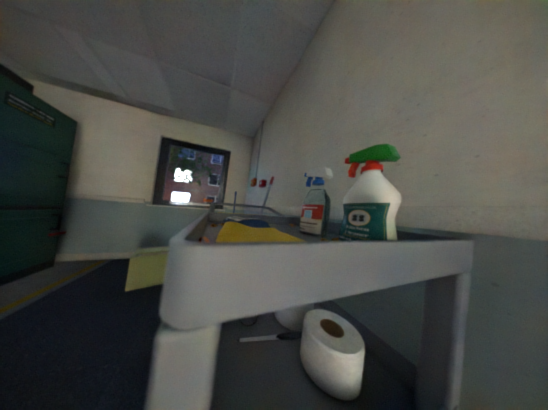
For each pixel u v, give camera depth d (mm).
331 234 432
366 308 390
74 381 499
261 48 932
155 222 1692
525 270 203
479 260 238
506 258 217
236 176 2021
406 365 253
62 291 966
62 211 1308
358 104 498
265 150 1464
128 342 651
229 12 772
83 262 1420
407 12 390
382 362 283
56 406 437
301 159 798
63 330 686
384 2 456
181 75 1169
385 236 215
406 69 375
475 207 242
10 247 993
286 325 350
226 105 1473
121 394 475
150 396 69
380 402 222
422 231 307
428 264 156
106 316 786
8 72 979
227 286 78
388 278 131
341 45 616
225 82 1204
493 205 233
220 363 261
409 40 377
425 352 216
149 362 576
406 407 218
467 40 282
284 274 91
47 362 550
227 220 439
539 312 191
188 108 1561
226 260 78
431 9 342
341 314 379
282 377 246
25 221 1040
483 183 244
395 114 385
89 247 1492
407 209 323
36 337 643
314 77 782
